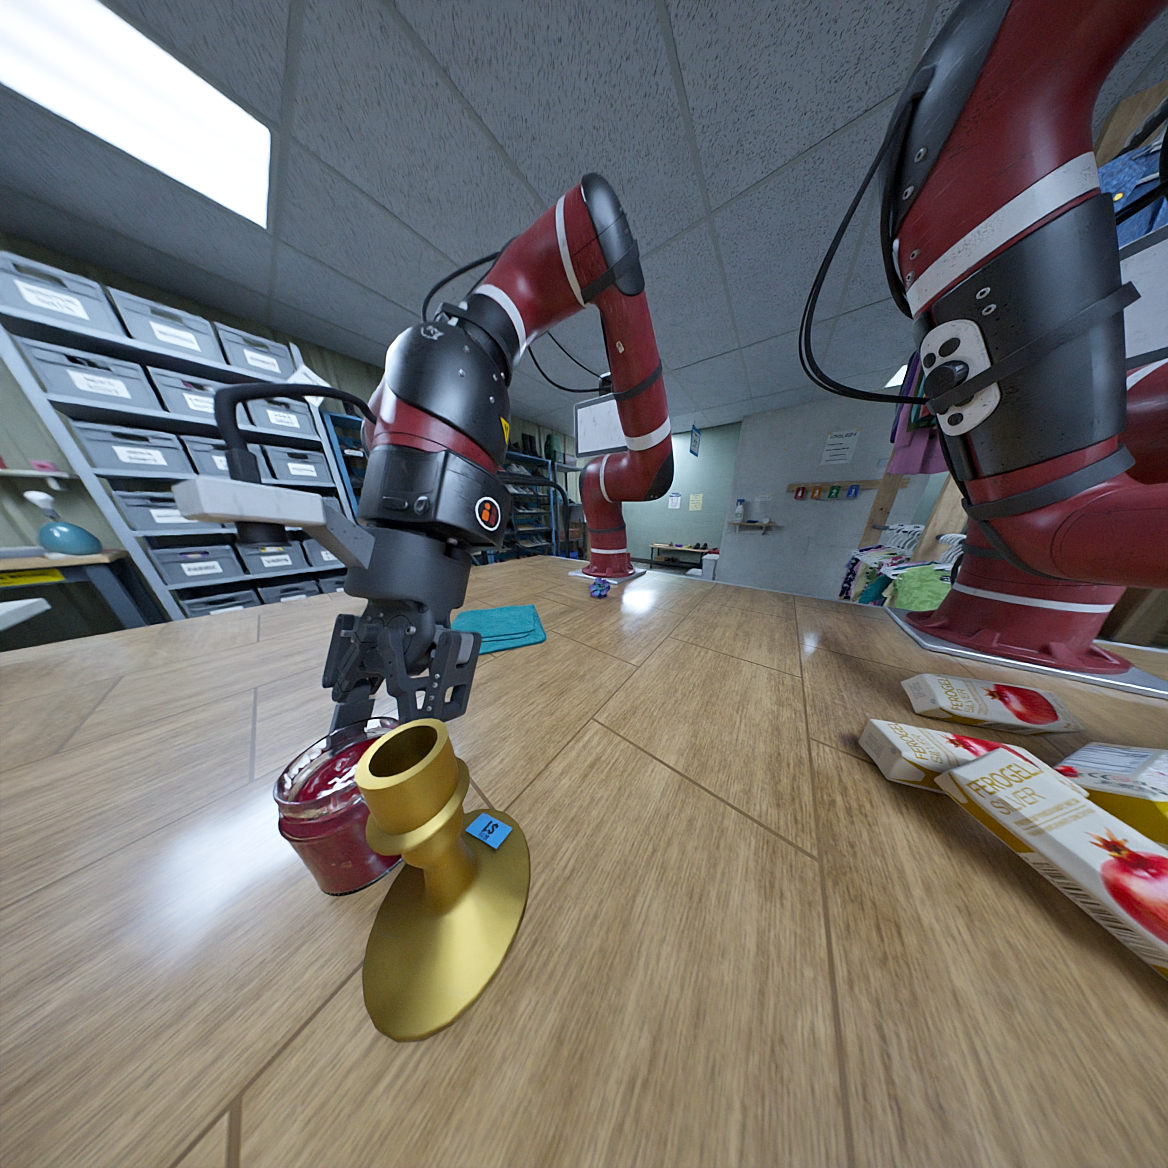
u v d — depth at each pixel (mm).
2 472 1219
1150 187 586
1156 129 633
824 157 946
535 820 190
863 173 992
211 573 1562
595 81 777
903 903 149
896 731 220
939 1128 95
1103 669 338
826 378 313
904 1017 116
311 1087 102
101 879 160
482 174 991
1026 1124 95
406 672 166
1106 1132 94
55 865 166
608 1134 94
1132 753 195
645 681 344
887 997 120
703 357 2180
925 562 999
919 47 720
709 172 988
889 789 210
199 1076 104
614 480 664
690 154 937
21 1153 91
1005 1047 109
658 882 158
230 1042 110
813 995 121
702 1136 94
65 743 253
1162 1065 106
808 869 163
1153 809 161
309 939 137
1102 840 135
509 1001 120
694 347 2046
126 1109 98
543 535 4426
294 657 402
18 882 158
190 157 946
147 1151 92
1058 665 351
